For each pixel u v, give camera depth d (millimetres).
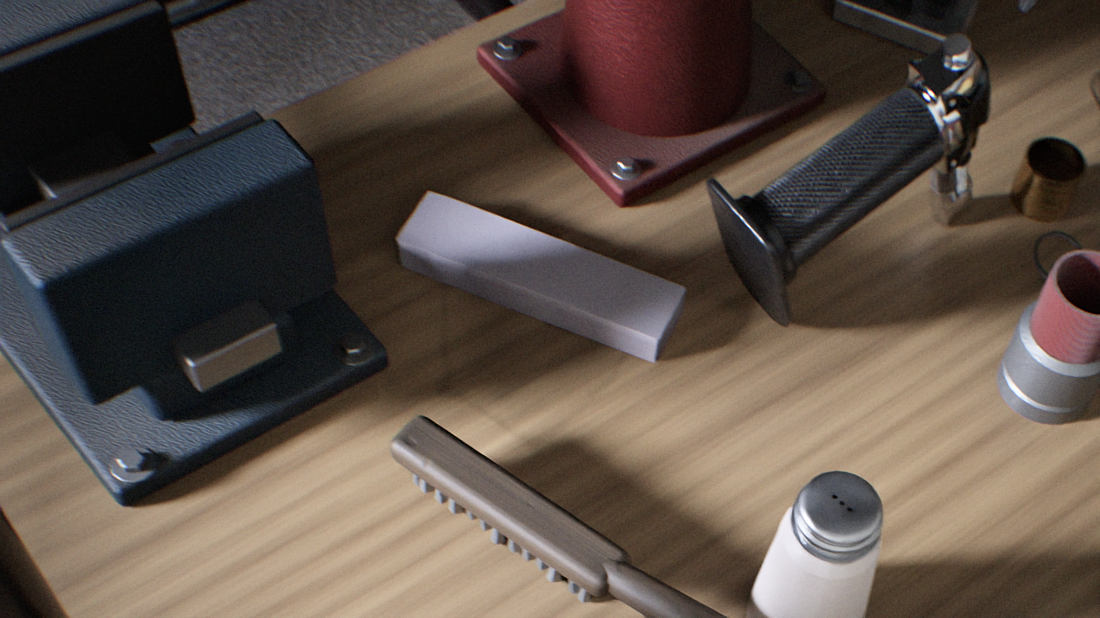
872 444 776
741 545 734
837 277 827
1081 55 949
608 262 780
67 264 590
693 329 794
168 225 608
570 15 812
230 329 662
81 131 694
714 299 806
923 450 779
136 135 718
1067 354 755
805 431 773
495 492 683
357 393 742
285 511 704
